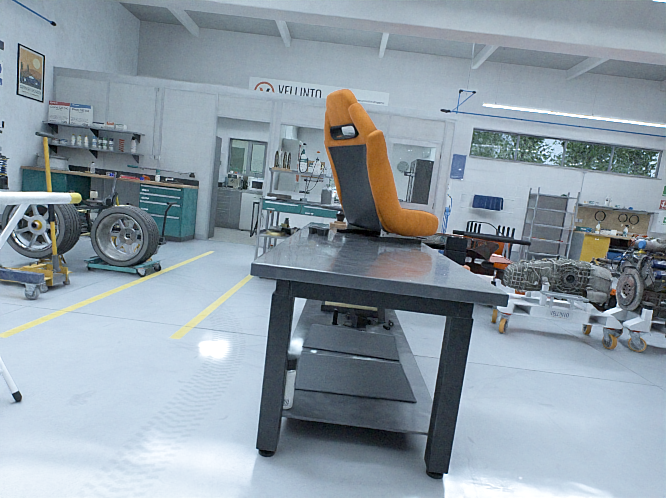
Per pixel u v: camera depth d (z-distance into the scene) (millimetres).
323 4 4640
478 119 9466
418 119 6906
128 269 4067
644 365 3274
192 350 2511
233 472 1494
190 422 1768
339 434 1813
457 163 9587
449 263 1977
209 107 6980
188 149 7074
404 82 9415
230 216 9302
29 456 1449
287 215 7161
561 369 2957
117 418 1733
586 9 4569
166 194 6504
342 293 1483
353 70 9416
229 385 2133
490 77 9352
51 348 2307
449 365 1529
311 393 1858
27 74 6427
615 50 4659
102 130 7014
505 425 2067
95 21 7887
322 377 2024
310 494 1431
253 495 1394
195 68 9509
